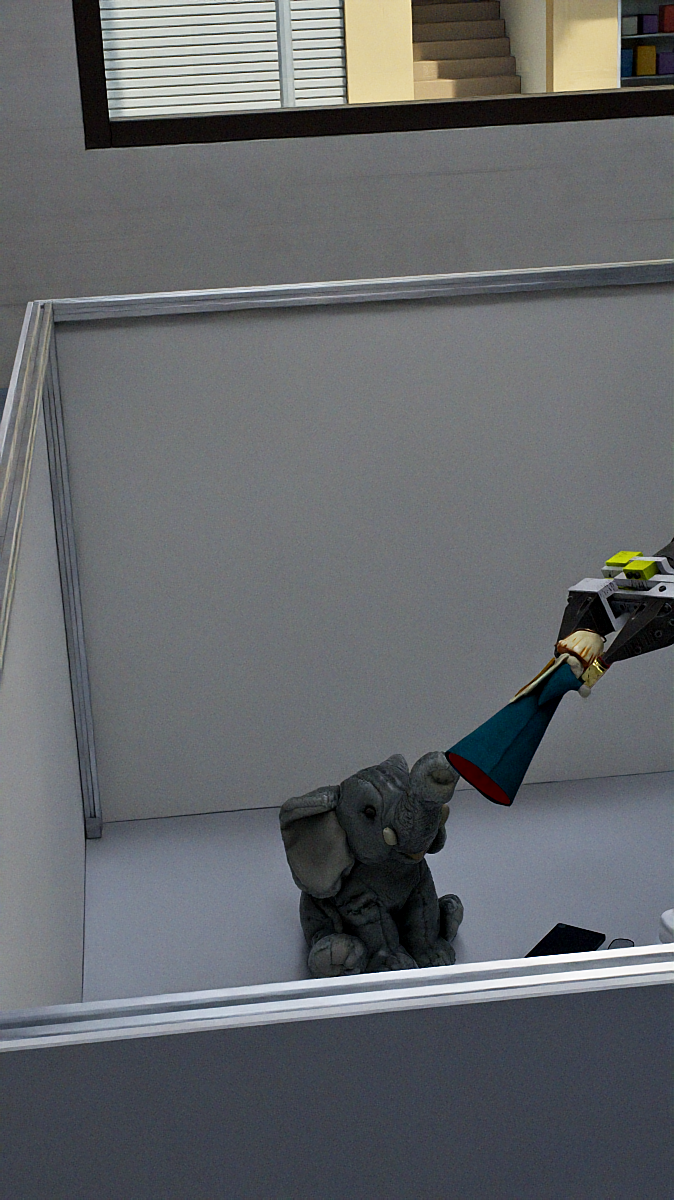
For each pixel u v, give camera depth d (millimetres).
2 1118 642
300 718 2207
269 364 2062
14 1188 652
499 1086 661
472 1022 651
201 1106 650
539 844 2119
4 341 2877
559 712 2244
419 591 2172
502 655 2211
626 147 2897
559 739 2256
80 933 1921
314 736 2217
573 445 2134
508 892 2016
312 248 2888
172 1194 660
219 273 2883
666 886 2013
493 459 2129
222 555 2129
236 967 1893
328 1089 653
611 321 2091
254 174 2840
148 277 2872
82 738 2162
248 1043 643
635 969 663
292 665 2184
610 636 2219
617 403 2124
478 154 2872
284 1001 653
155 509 2102
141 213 2839
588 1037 659
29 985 1262
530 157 2884
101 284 2866
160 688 2174
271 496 2113
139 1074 642
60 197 2816
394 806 1768
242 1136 656
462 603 2183
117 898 2043
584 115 2893
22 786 1337
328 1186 667
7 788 1216
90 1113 645
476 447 2122
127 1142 651
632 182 2916
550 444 2131
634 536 2180
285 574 2145
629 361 2109
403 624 2183
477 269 2931
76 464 2074
